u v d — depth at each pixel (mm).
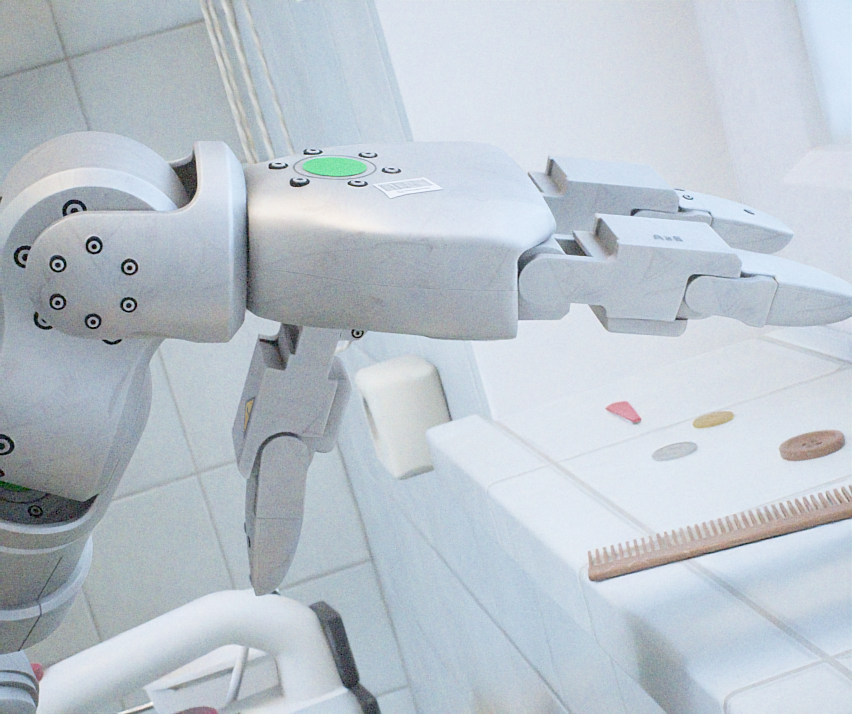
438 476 948
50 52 1800
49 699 917
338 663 963
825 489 664
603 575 632
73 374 480
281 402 506
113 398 483
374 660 1951
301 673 958
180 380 1870
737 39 843
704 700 528
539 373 931
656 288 479
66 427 481
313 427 510
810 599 561
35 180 466
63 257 462
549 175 546
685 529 664
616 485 747
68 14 1799
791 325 495
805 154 837
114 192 465
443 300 469
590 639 861
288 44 1279
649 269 476
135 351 483
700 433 790
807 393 805
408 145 518
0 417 476
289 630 953
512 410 931
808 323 495
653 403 868
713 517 669
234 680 1000
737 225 540
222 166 476
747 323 488
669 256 476
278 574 532
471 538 1150
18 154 1808
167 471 1880
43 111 1807
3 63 1793
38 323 475
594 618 653
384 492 1596
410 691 1963
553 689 1017
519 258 472
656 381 911
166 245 465
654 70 921
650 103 923
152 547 1888
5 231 465
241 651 1007
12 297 472
